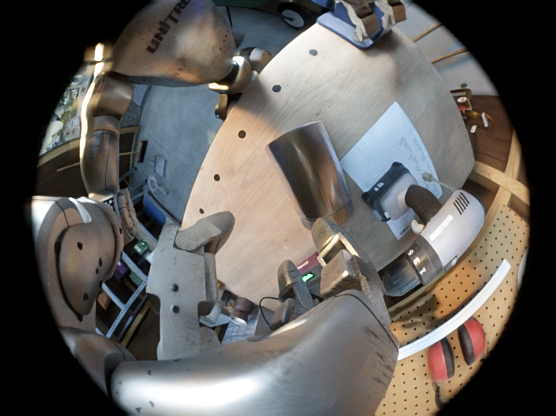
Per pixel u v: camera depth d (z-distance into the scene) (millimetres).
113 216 59
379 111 190
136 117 929
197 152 1141
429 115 150
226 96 332
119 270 733
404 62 101
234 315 480
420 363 77
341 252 73
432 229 107
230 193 327
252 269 448
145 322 766
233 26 442
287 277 118
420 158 209
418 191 162
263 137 257
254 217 349
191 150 1135
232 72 247
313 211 210
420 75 102
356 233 330
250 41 570
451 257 75
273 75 189
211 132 1039
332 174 185
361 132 222
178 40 53
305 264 360
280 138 167
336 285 59
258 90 209
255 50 249
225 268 473
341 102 200
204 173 310
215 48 124
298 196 209
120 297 695
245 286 510
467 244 61
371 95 177
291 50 153
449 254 77
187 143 1102
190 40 68
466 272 106
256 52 255
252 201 329
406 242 319
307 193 197
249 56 263
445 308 116
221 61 170
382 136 214
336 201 198
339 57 147
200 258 51
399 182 198
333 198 196
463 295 88
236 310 507
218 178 312
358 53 130
